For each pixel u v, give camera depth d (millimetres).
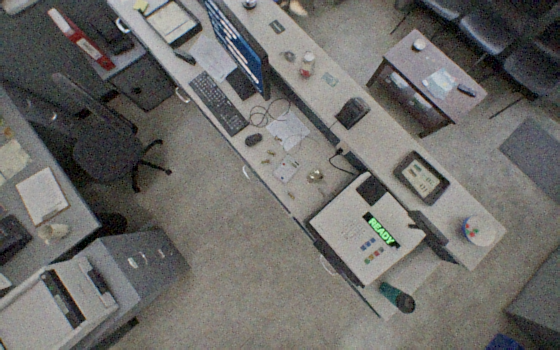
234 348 1758
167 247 1776
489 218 948
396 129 1020
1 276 1141
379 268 909
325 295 1854
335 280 1880
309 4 2452
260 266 1887
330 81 1061
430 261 1069
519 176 2111
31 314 974
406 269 1058
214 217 1959
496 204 2050
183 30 1289
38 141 1301
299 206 1106
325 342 1783
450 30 2404
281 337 1782
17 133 1308
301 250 1922
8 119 1323
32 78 1595
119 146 1590
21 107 1421
